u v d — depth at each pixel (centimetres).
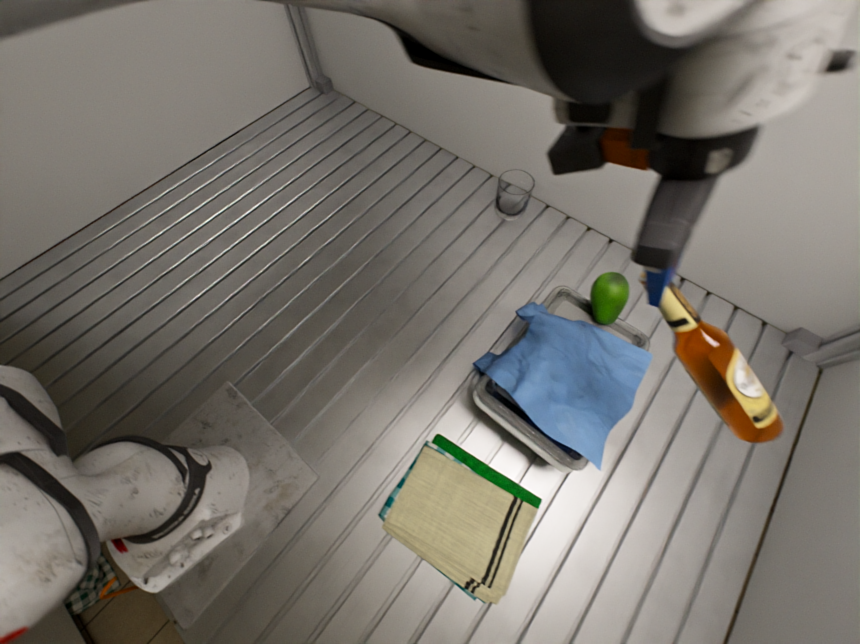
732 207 62.6
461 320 75.4
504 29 12.4
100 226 89.4
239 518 57.7
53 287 82.0
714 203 64.1
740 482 60.6
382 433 65.7
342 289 79.6
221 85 95.2
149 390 69.7
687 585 54.1
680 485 60.3
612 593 53.8
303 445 64.4
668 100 18.4
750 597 52.3
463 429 65.2
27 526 27.4
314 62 108.4
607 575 54.8
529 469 61.9
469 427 66.5
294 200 92.8
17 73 67.3
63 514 29.8
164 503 44.4
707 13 11.0
